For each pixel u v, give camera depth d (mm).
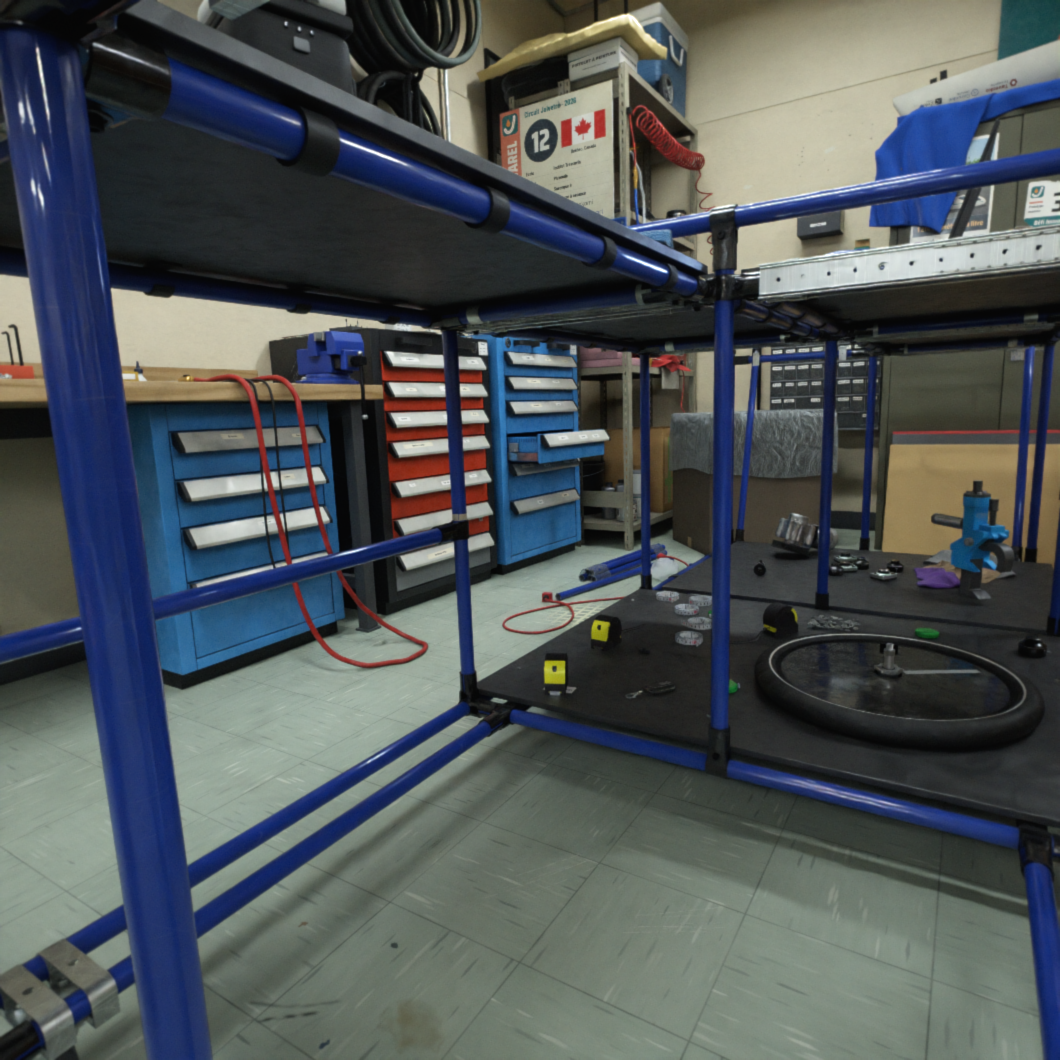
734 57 3729
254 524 1950
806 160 3628
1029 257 795
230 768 1424
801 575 2220
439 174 499
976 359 2949
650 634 1696
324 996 857
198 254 762
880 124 3431
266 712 1689
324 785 1082
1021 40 3093
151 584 1824
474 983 869
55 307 272
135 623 301
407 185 474
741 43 3700
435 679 1862
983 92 2953
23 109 260
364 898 1028
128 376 1614
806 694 1219
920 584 2039
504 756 1436
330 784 1086
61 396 278
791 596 1986
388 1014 828
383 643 2169
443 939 943
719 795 1267
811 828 1160
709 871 1062
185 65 341
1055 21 3025
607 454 3944
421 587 2567
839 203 898
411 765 1412
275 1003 849
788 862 1077
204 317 2366
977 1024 789
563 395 3261
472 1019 817
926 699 1202
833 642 1505
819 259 906
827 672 1335
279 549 2050
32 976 723
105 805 1301
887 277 872
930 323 1584
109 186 534
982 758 1067
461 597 1342
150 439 1716
